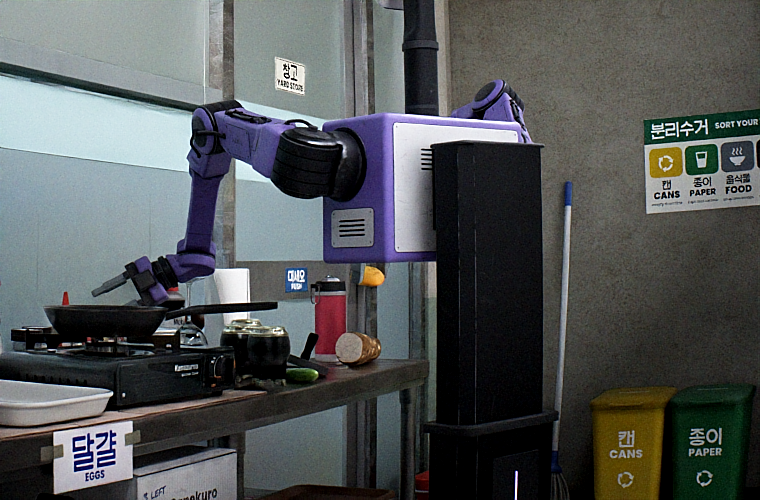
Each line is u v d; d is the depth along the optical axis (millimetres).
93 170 6001
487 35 5099
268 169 1976
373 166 1951
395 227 1914
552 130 4874
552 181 4833
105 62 3008
